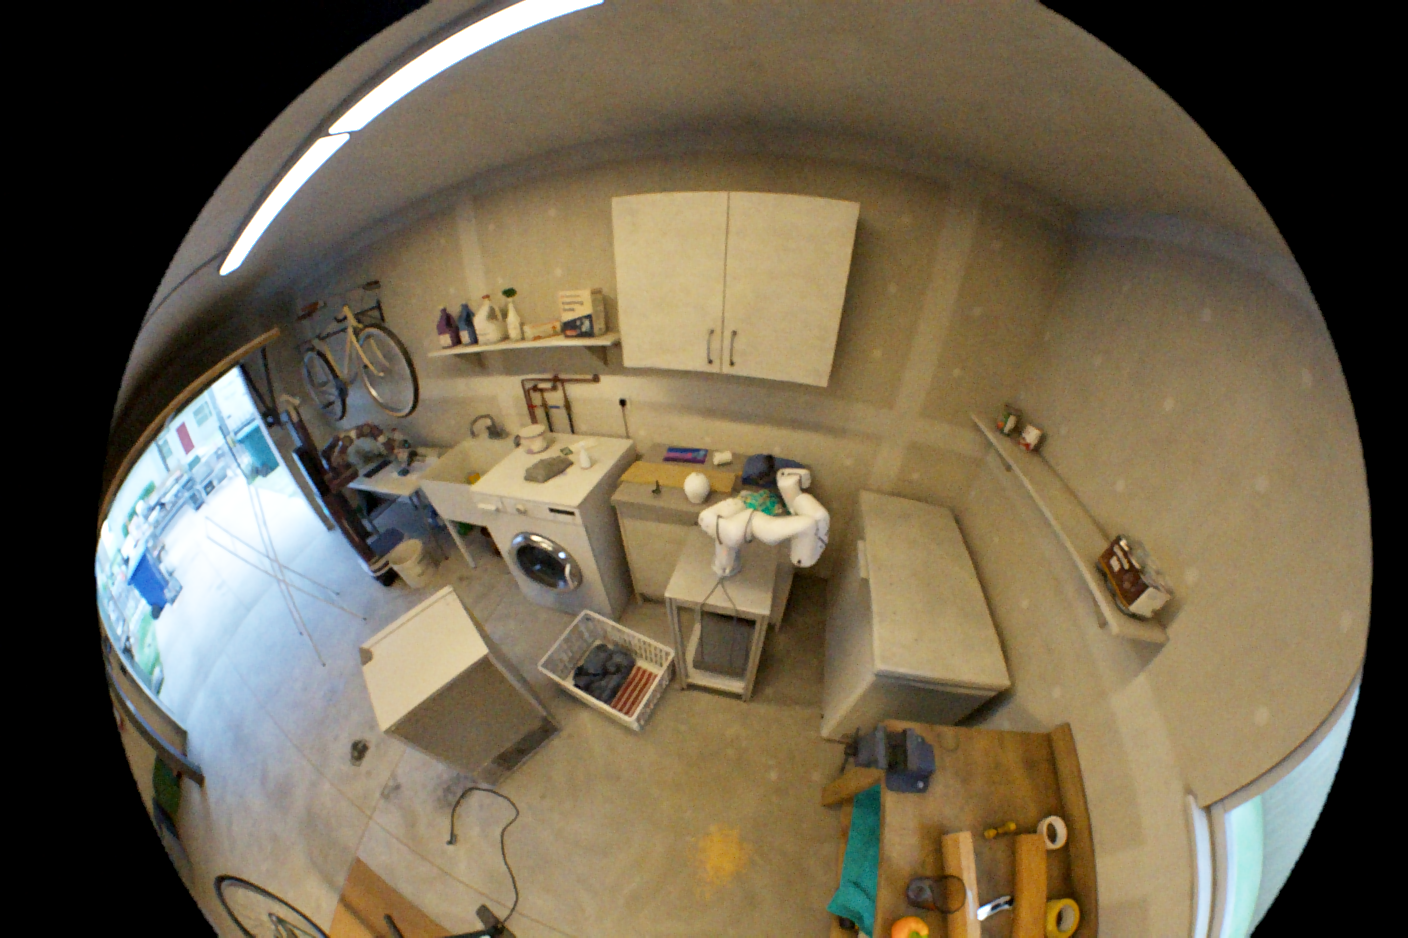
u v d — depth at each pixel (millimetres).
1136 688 634
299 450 1383
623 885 1218
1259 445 289
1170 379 553
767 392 1721
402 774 1366
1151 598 550
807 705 1900
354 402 2161
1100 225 653
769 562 1457
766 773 1631
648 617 2262
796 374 1340
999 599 1416
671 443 2044
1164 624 584
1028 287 1061
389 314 1585
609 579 1979
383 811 1199
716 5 195
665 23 249
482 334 1496
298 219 463
